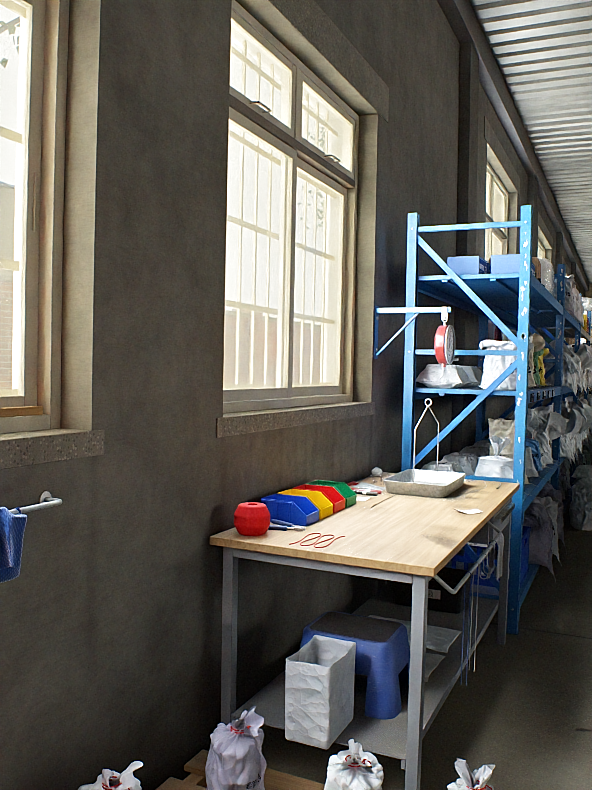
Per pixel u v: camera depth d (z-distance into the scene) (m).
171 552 1.990
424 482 3.236
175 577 2.012
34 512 1.520
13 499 1.465
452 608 3.101
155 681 1.938
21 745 1.499
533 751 2.327
